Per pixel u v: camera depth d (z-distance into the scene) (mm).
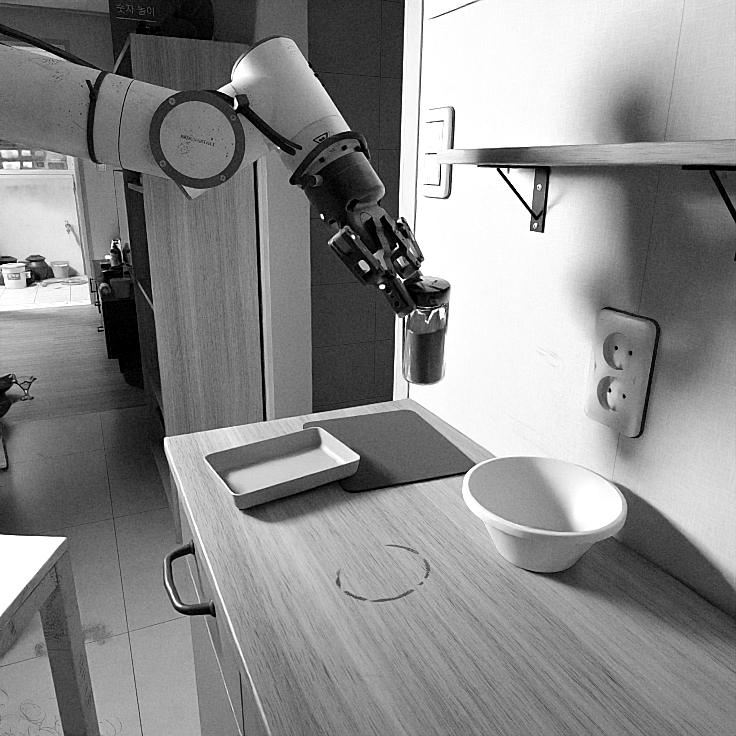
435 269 932
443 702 446
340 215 611
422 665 480
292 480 706
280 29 1571
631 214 591
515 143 732
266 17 1548
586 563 608
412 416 958
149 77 1557
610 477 656
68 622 792
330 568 596
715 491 543
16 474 2394
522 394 776
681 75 525
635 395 600
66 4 4551
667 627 523
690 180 529
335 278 2339
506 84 733
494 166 652
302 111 606
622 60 578
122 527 2055
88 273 5306
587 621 529
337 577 582
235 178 1720
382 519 681
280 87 607
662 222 560
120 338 3474
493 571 595
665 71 538
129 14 2007
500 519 556
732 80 485
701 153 411
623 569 600
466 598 556
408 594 561
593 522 617
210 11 1632
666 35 533
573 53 632
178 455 825
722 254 511
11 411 3006
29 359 3816
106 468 2455
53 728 1310
